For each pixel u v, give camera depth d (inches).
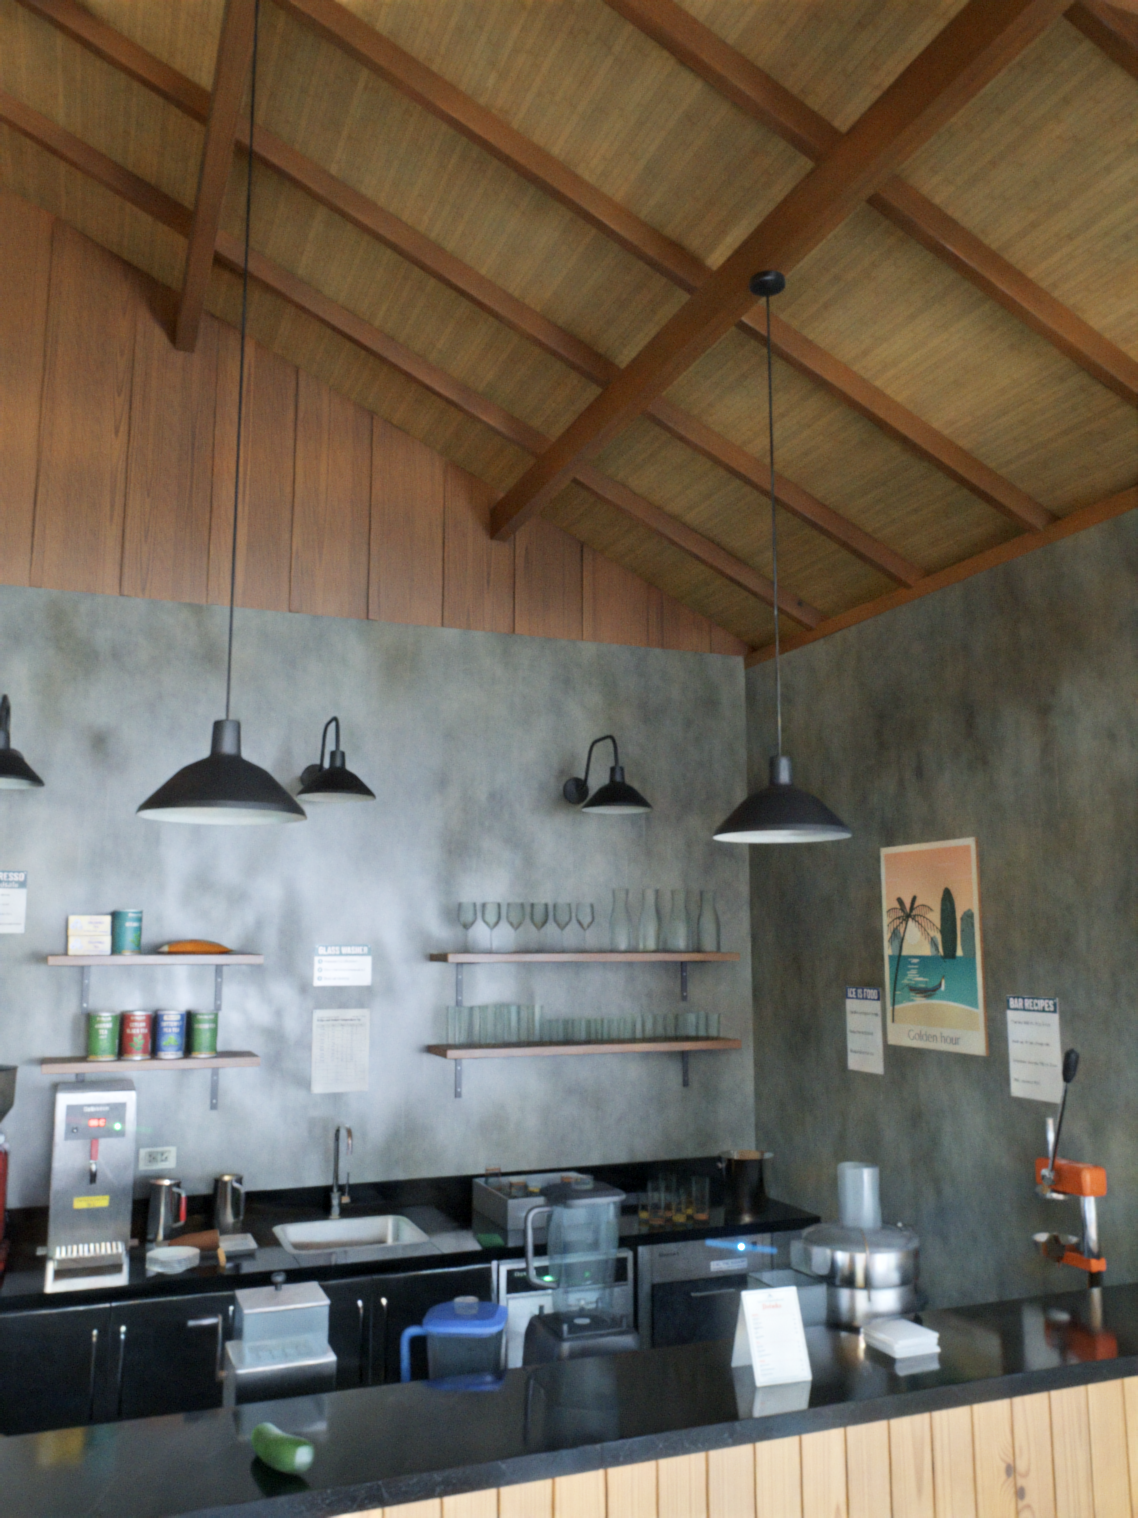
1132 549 131.96
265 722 177.96
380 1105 176.52
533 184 126.73
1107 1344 91.15
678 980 196.95
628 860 196.59
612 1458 73.42
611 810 183.96
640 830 198.12
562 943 190.40
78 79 146.65
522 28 113.61
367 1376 144.85
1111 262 110.52
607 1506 80.12
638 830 197.99
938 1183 155.80
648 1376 84.55
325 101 132.91
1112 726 133.22
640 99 115.46
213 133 132.17
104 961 155.99
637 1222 165.76
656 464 171.47
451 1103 180.42
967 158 106.86
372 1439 73.87
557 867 191.85
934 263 118.90
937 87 93.10
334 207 143.51
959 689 157.19
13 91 154.02
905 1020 162.99
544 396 167.48
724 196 122.06
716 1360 87.77
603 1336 93.77
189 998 168.82
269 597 180.73
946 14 95.95
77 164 156.94
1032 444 136.46
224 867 172.99
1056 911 139.42
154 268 178.72
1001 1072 146.29
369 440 190.00
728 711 207.39
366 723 183.58
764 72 107.04
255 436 183.31
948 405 136.29
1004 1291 143.85
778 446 156.05
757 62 106.73
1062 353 122.64
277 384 185.71
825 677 186.29
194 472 179.14
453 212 140.81
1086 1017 134.43
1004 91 99.81
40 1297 132.60
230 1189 159.38
